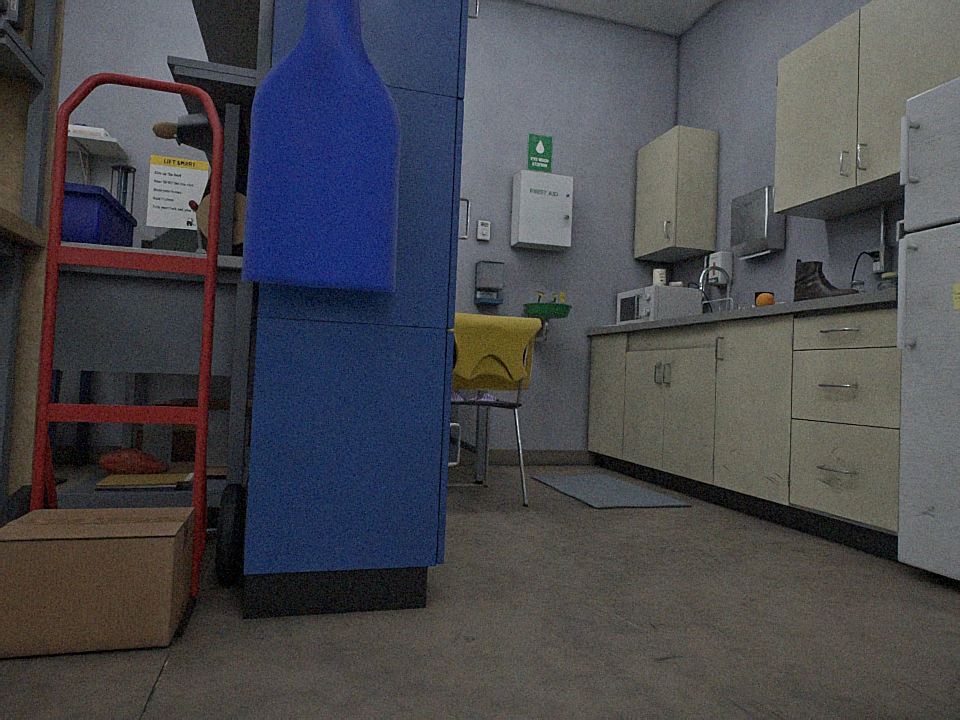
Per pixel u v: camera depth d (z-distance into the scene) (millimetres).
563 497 2956
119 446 3351
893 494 2013
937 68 2250
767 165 3488
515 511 2600
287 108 1335
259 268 1320
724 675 1202
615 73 4244
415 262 1490
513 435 3983
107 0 3386
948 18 2221
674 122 4366
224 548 1508
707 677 1191
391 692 1084
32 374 1628
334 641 1278
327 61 1381
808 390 2367
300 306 1414
